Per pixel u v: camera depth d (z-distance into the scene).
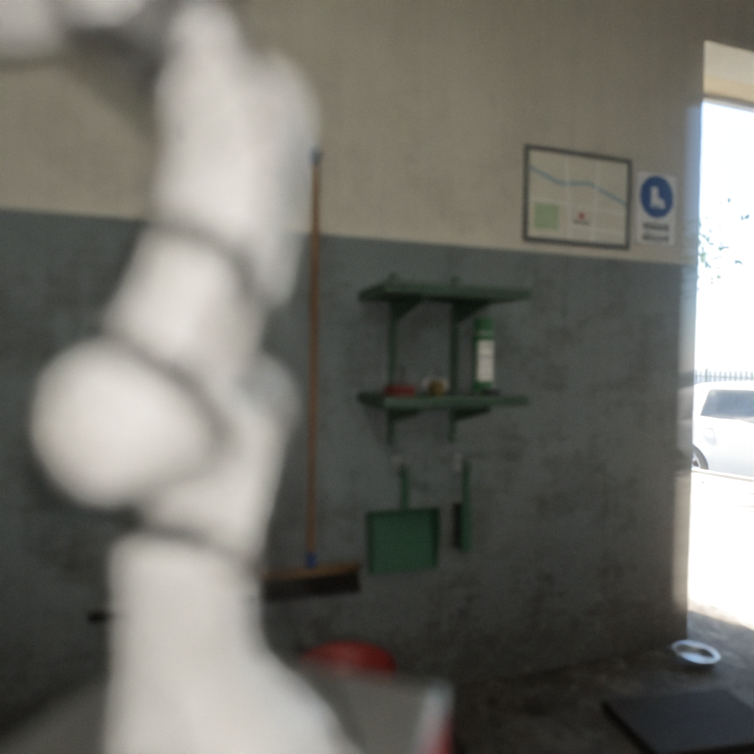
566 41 2.064
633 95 2.160
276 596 1.749
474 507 2.006
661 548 2.264
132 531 0.502
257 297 0.472
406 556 1.856
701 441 7.924
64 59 1.580
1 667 1.577
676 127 2.226
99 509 1.641
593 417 2.147
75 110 1.592
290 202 0.483
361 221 1.852
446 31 1.922
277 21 1.752
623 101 2.147
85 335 1.617
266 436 0.539
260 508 1.781
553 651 2.124
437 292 1.646
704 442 7.887
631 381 2.195
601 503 2.169
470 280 1.976
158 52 0.423
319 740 0.497
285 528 1.806
